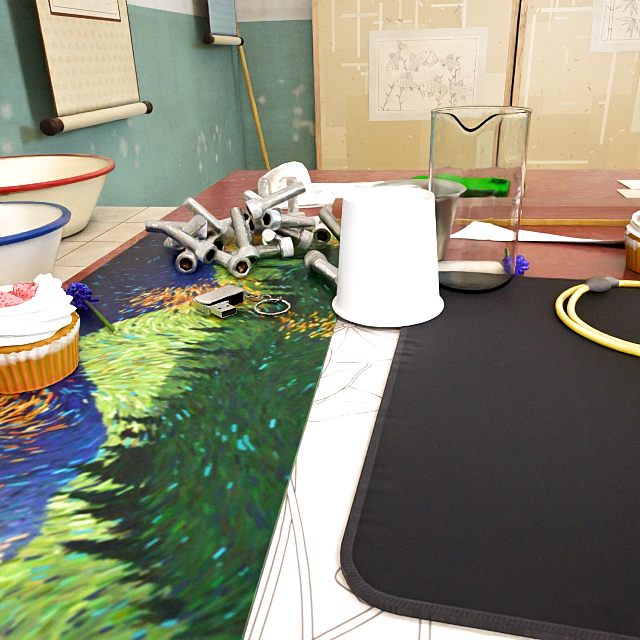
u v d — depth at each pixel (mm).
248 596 200
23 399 321
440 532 224
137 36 1643
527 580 202
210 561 214
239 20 2510
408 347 365
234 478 256
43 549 221
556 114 2436
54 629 190
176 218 692
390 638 188
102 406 312
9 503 245
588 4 2272
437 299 409
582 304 419
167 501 244
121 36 1427
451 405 304
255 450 274
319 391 327
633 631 184
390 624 192
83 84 1269
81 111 1265
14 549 222
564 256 530
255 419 297
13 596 202
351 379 338
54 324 324
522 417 292
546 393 312
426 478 252
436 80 2445
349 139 2585
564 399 306
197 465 265
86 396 322
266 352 364
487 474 253
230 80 2485
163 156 1840
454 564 209
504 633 188
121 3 1422
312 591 205
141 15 1662
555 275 486
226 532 227
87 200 800
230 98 2493
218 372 343
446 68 2422
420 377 331
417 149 2563
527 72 2390
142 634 188
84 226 841
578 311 408
